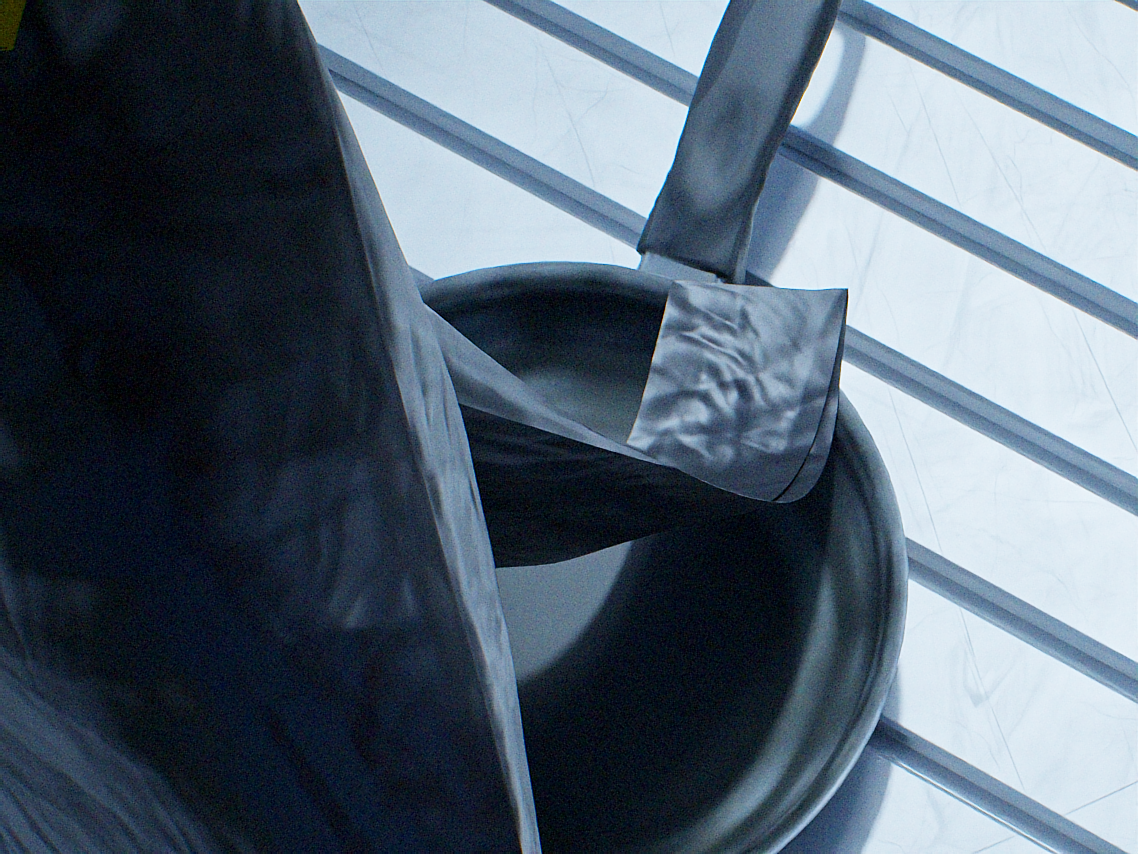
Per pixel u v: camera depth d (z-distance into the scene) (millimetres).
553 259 862
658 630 808
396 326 502
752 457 785
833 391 795
